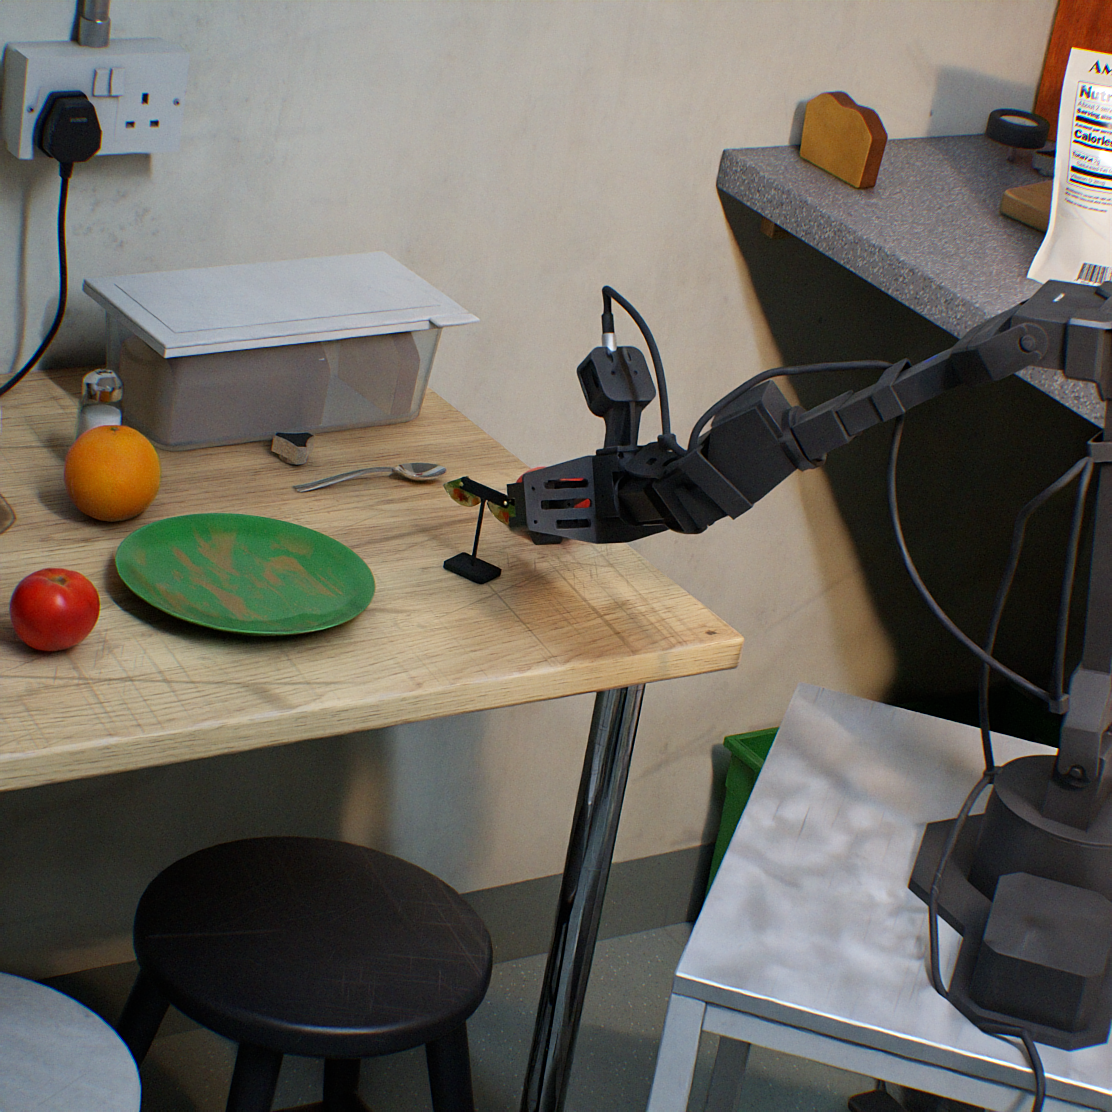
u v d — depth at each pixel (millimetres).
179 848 3184
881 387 2258
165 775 3133
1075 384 2789
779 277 3279
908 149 3253
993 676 3738
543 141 3039
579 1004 2765
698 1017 2201
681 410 3287
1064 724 2258
